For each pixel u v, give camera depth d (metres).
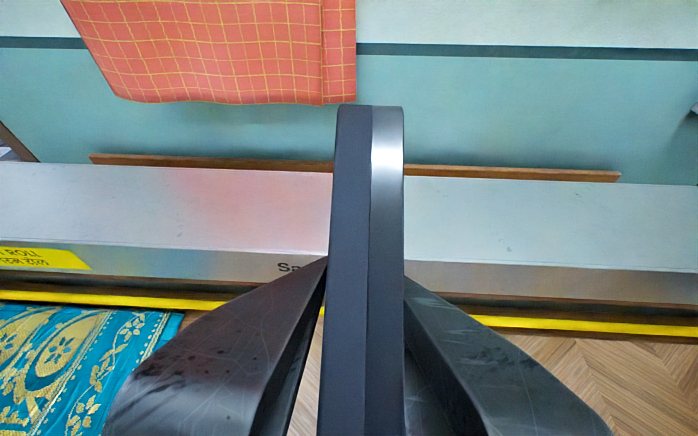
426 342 0.063
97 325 0.374
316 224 0.321
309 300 0.073
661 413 0.318
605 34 0.477
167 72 0.409
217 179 0.373
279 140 0.665
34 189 0.360
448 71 0.533
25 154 0.737
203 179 0.373
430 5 0.462
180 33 0.373
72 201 0.346
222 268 0.324
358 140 0.092
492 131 0.618
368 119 0.094
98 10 0.352
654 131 0.597
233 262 0.313
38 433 0.297
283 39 0.374
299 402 0.325
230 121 0.636
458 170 0.657
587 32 0.476
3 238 0.308
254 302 0.067
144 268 0.333
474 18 0.471
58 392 0.322
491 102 0.571
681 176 0.676
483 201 0.345
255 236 0.309
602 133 0.607
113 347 0.354
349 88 0.423
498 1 0.453
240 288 0.431
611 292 0.315
